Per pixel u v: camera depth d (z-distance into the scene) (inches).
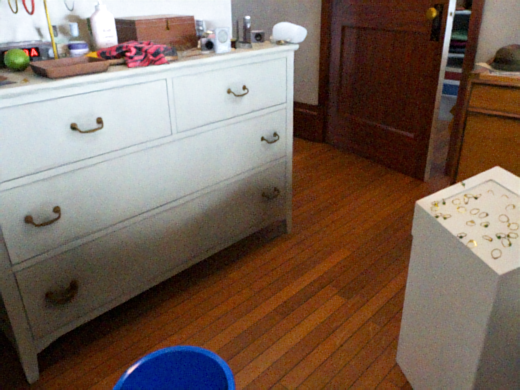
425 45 95.30
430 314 46.10
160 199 59.91
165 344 58.85
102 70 49.53
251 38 72.92
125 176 54.96
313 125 131.87
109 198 54.18
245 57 63.48
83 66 47.80
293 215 91.15
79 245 53.07
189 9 77.55
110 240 55.95
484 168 84.88
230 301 66.66
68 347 58.59
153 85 54.27
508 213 40.66
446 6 89.04
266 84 68.72
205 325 62.03
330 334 60.16
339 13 114.47
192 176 62.92
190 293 68.53
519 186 42.82
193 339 59.62
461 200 44.69
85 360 56.52
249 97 66.82
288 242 81.65
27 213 47.44
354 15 110.32
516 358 39.41
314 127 131.85
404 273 72.48
